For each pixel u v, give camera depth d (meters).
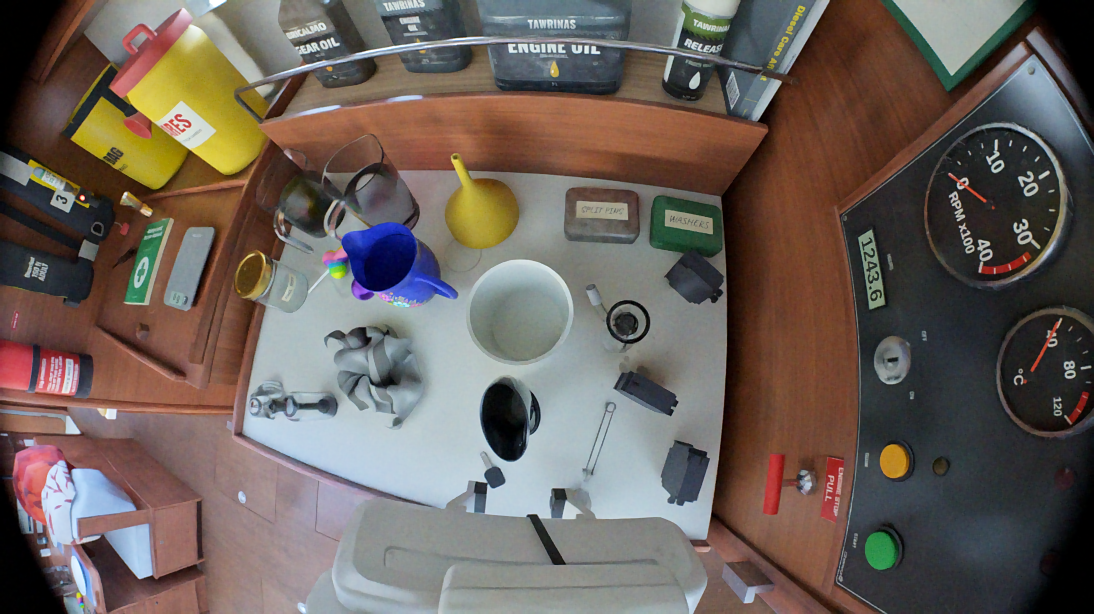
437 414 0.442
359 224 0.533
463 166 0.389
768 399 0.358
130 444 1.181
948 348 0.111
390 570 0.115
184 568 0.967
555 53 0.338
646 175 0.494
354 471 0.423
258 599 1.015
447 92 0.384
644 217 0.505
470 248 0.506
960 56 0.086
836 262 0.261
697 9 0.265
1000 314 0.079
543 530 0.159
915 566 0.091
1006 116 0.063
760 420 0.367
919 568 0.088
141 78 0.223
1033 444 0.050
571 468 0.415
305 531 1.137
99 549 0.620
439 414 0.442
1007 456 0.062
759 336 0.405
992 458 0.070
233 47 0.417
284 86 0.437
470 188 0.430
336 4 0.315
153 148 0.437
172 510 0.945
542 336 0.461
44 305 0.280
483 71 0.431
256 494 1.183
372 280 0.429
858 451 0.168
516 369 0.454
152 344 0.405
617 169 0.492
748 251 0.459
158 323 0.416
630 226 0.466
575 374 0.448
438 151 0.495
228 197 0.476
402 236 0.432
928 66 0.123
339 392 0.456
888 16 0.144
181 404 0.728
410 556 0.129
